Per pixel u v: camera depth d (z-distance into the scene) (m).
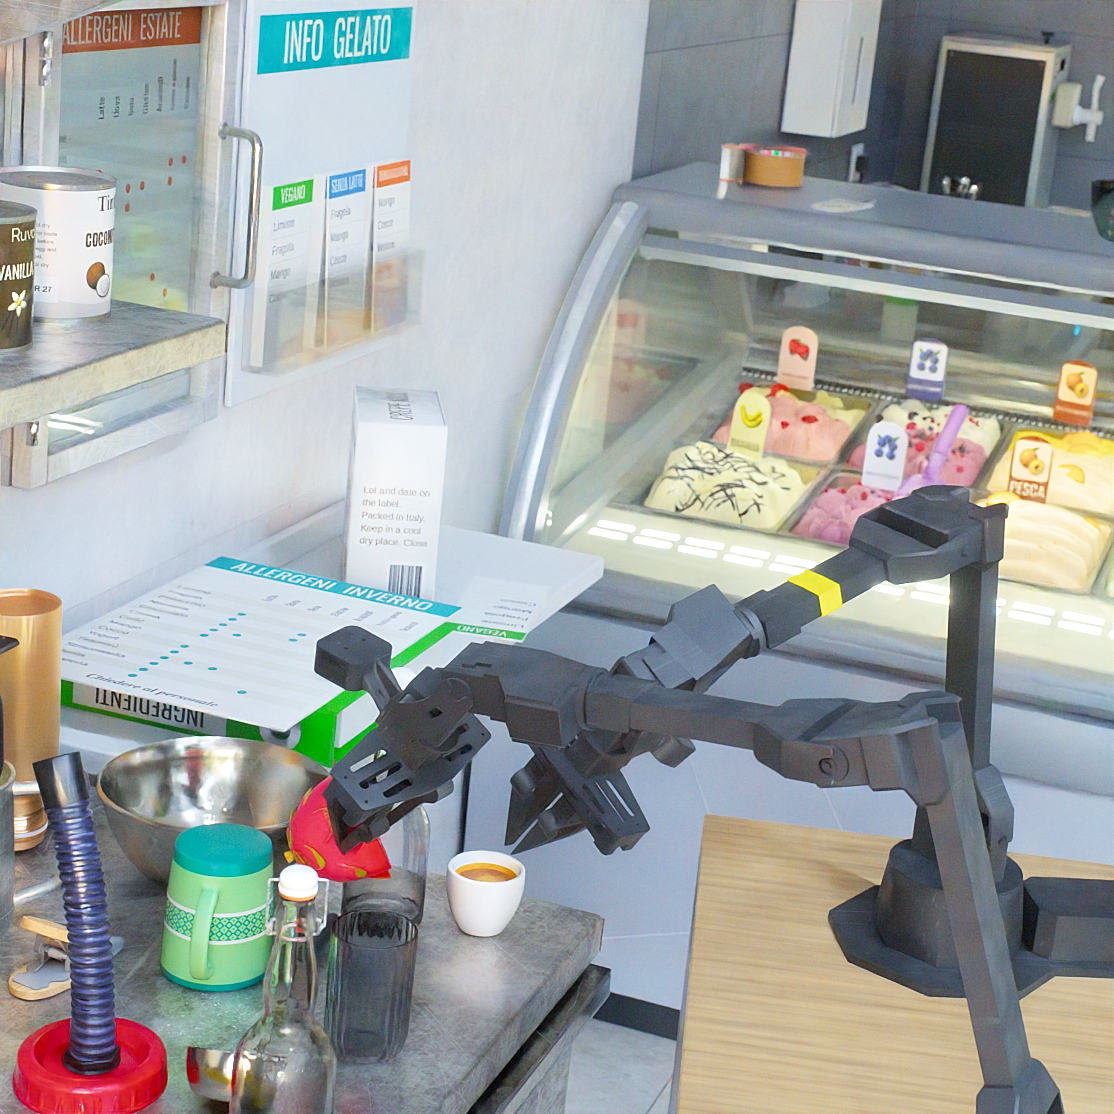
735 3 4.183
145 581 2.468
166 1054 1.657
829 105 4.590
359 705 2.224
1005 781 3.225
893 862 2.075
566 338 3.477
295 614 2.403
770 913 2.132
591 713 1.592
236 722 2.192
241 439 2.621
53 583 2.289
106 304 1.931
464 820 3.590
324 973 1.839
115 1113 1.606
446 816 3.508
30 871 1.965
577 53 3.441
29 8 1.879
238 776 2.065
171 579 2.523
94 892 1.616
